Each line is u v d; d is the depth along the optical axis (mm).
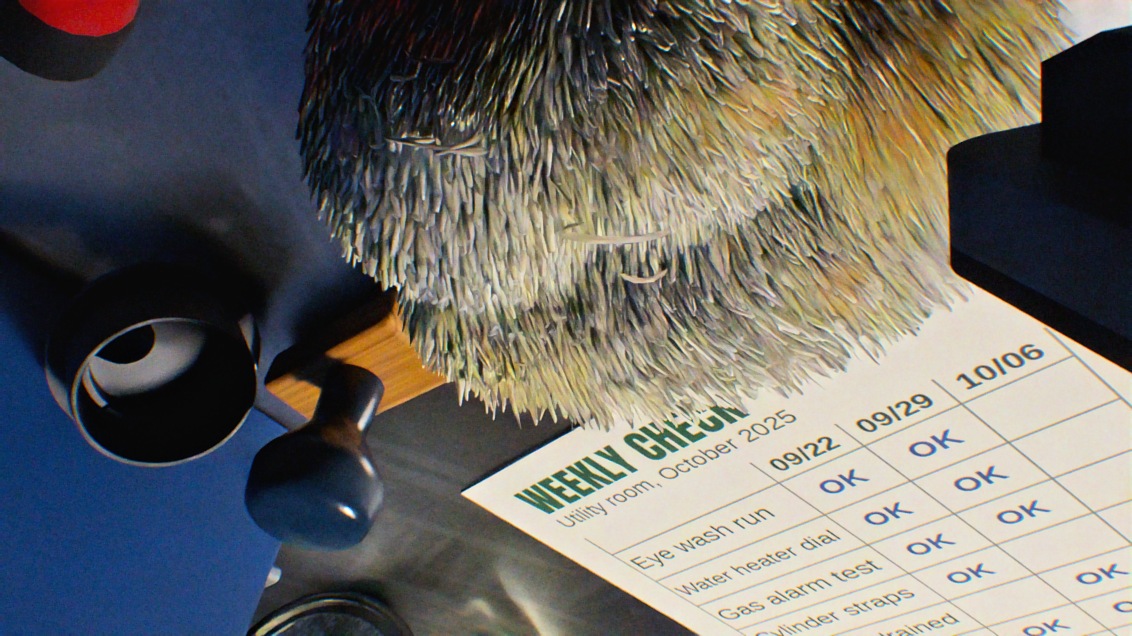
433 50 177
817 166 187
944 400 306
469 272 192
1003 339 285
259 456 287
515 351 222
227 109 274
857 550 370
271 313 331
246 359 311
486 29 171
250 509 287
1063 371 290
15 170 304
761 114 174
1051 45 187
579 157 168
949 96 167
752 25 164
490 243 191
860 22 168
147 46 263
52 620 297
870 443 326
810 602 401
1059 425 306
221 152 285
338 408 304
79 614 303
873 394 310
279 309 329
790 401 318
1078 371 289
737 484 354
